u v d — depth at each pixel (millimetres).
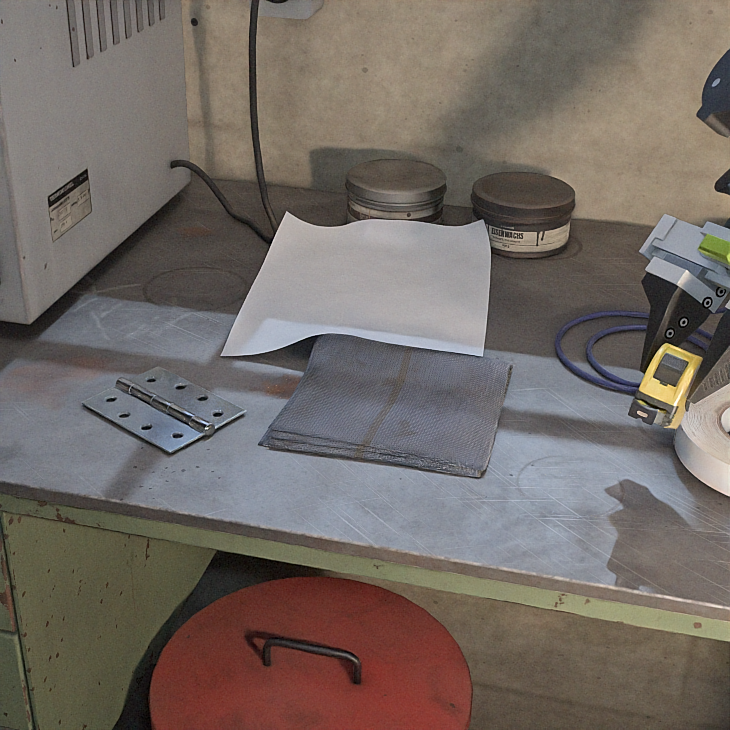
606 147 1184
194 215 1196
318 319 992
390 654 1125
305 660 1109
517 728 1602
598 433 843
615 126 1172
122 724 1545
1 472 781
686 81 1134
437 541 726
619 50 1135
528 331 984
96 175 1014
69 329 966
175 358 927
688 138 1160
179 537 801
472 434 826
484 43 1164
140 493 764
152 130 1118
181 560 1226
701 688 1490
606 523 747
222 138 1284
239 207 1219
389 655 1123
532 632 1514
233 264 1090
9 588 871
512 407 873
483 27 1157
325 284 1055
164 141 1150
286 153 1274
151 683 1092
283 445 813
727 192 784
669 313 752
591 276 1087
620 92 1154
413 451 802
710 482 782
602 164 1194
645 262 1119
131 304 1010
